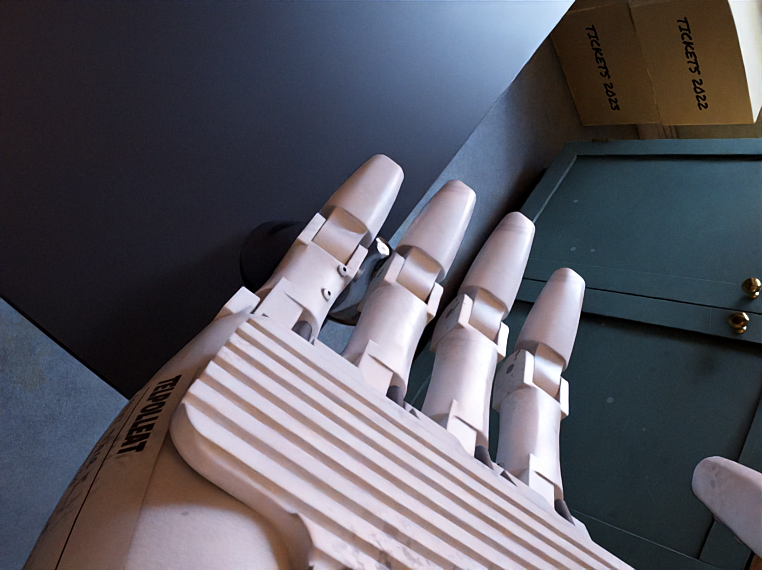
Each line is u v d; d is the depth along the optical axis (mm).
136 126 232
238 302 93
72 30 210
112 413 958
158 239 245
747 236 1102
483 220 1564
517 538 64
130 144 232
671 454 889
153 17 230
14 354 842
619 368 1047
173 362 68
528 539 65
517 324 1246
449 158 362
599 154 1506
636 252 1221
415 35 329
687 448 882
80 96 216
